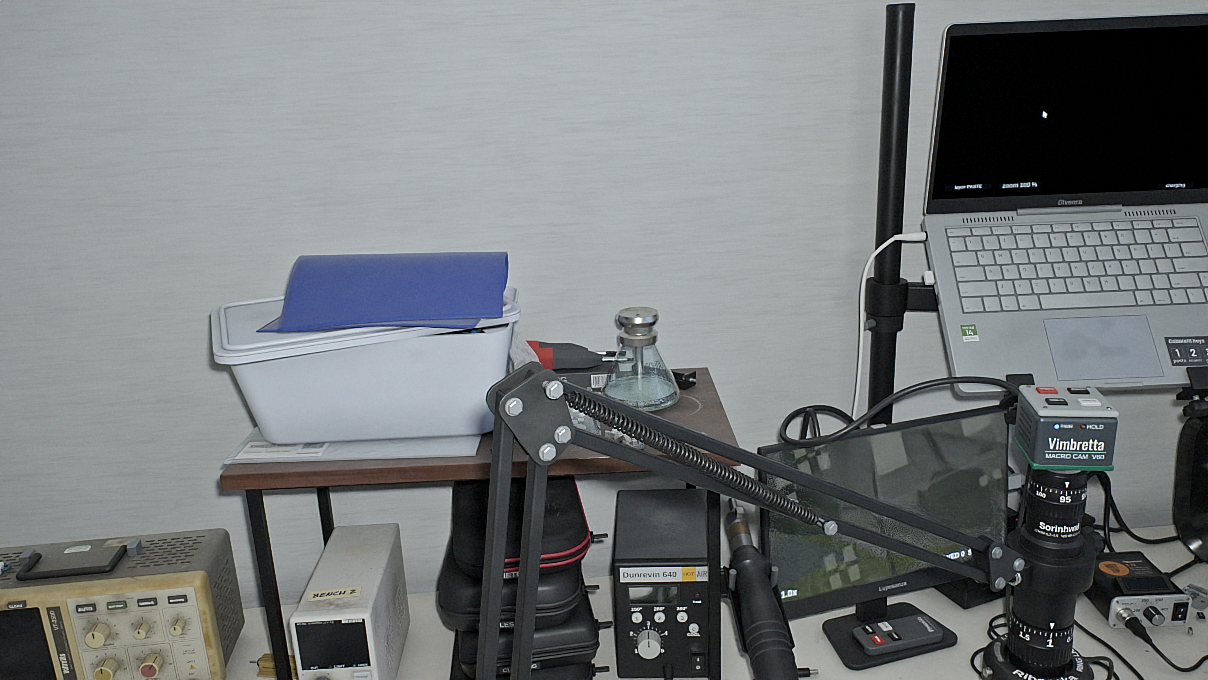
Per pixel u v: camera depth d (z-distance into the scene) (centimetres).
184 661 100.4
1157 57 97.4
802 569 101.2
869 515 102.6
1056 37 96.4
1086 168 102.3
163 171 105.7
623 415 52.8
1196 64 97.8
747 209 113.9
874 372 115.4
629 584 98.3
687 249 114.6
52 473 114.7
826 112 111.4
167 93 103.4
